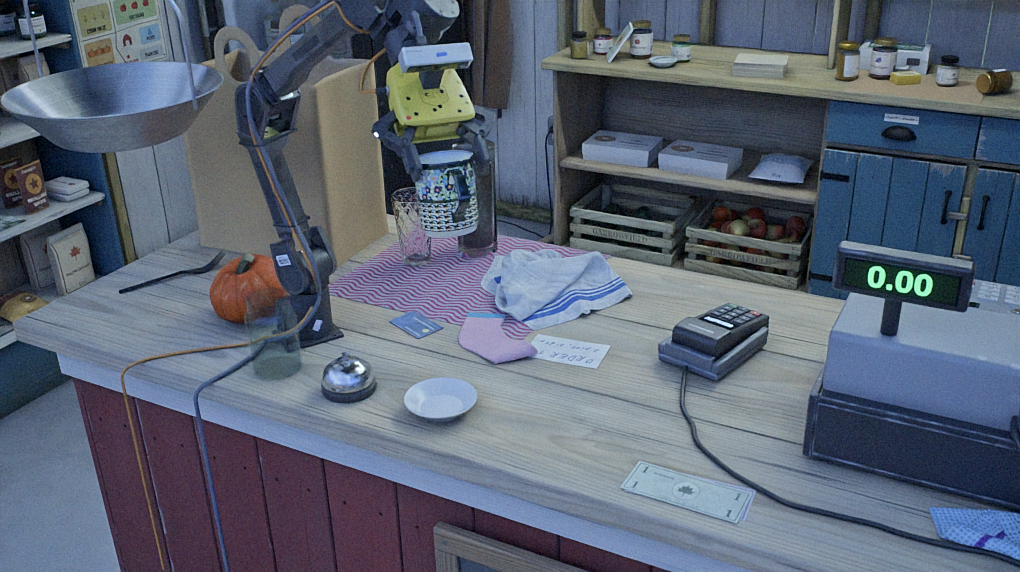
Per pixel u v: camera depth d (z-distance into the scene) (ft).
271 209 5.344
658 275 6.228
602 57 12.078
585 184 13.520
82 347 5.653
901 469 4.284
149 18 12.368
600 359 5.328
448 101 4.344
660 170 12.243
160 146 13.264
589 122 13.247
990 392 4.036
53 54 10.516
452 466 4.624
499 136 14.904
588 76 12.941
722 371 5.092
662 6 12.956
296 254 5.331
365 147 6.560
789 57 11.842
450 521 5.121
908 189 10.639
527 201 15.126
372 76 6.454
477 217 4.405
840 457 4.400
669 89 13.015
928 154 10.453
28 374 10.690
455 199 4.290
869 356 4.220
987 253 10.516
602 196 13.721
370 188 6.692
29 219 10.361
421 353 5.440
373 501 5.345
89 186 11.095
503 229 14.677
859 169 10.799
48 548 8.667
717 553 4.095
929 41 11.628
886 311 4.179
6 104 5.066
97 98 5.600
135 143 5.027
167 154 13.396
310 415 4.955
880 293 4.144
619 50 12.374
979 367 4.018
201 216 6.722
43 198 10.582
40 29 10.050
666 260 12.563
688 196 13.231
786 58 11.161
